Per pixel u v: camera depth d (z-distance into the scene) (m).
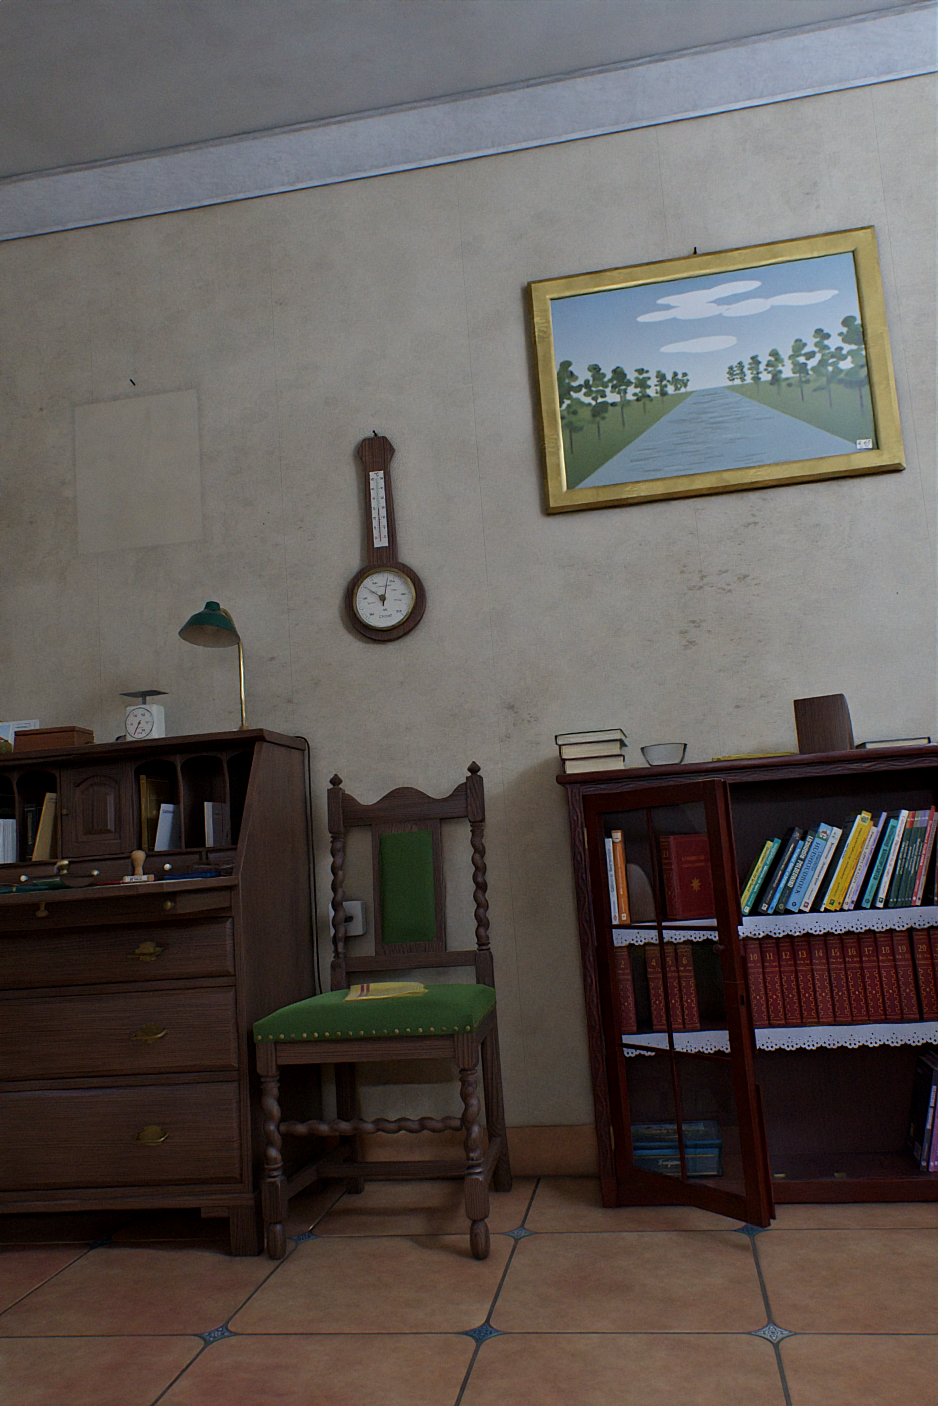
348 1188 2.528
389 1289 1.951
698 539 2.680
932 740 2.527
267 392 2.932
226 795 2.584
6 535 3.013
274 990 2.405
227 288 2.992
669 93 2.793
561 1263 2.012
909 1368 1.541
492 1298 1.879
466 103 2.842
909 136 2.717
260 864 2.393
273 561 2.867
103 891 1.956
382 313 2.903
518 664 2.718
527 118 2.849
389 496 2.811
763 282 2.727
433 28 2.604
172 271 3.028
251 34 2.583
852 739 2.419
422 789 2.720
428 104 2.846
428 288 2.889
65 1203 2.242
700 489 2.673
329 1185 2.609
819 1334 1.661
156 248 3.046
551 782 2.666
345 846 2.735
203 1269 2.121
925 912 2.286
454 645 2.753
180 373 2.984
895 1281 1.833
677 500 2.701
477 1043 2.136
